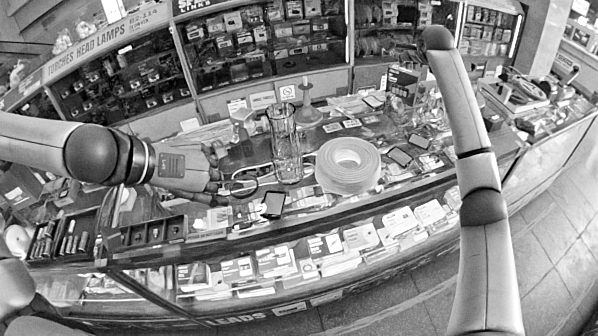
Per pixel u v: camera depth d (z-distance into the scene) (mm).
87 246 545
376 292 1253
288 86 1945
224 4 1373
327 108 874
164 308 796
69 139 198
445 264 1279
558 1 1267
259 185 656
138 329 1059
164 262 536
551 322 750
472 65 721
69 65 1252
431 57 376
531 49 1839
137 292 651
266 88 1931
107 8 1215
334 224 571
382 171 630
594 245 925
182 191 337
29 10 4230
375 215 595
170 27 1373
